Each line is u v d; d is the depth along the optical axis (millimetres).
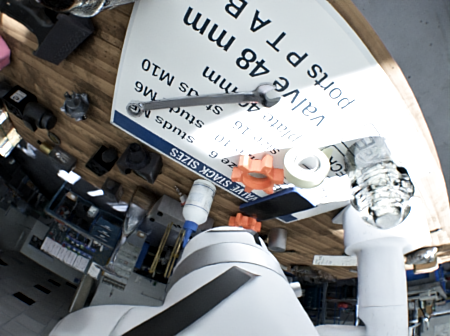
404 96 143
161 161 350
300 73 165
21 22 128
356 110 174
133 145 299
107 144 364
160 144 312
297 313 58
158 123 273
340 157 229
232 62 176
